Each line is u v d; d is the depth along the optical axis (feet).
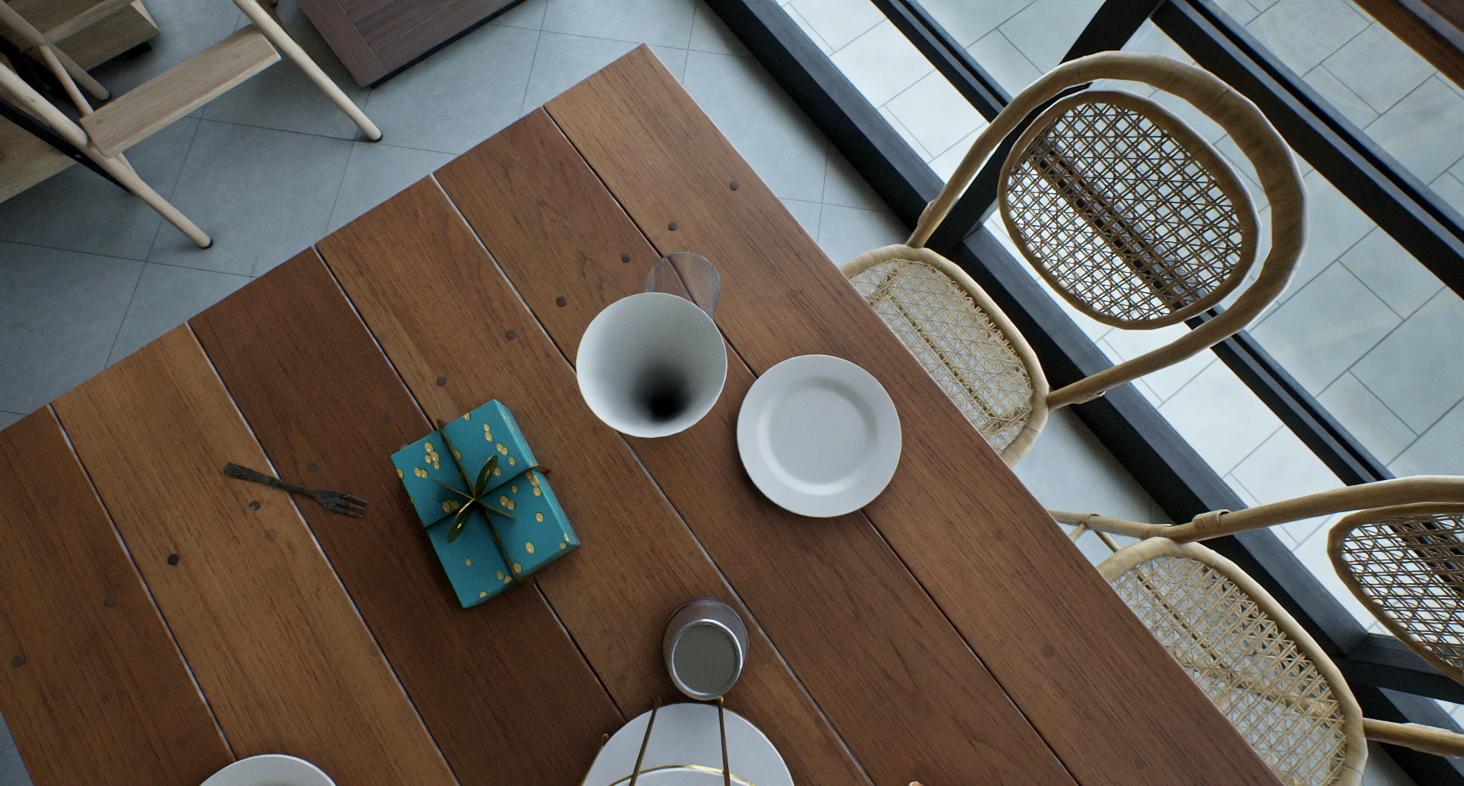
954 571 1.950
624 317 1.566
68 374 4.625
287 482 1.998
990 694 1.867
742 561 1.954
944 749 1.831
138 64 5.258
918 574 1.947
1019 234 2.843
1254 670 4.185
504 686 1.864
